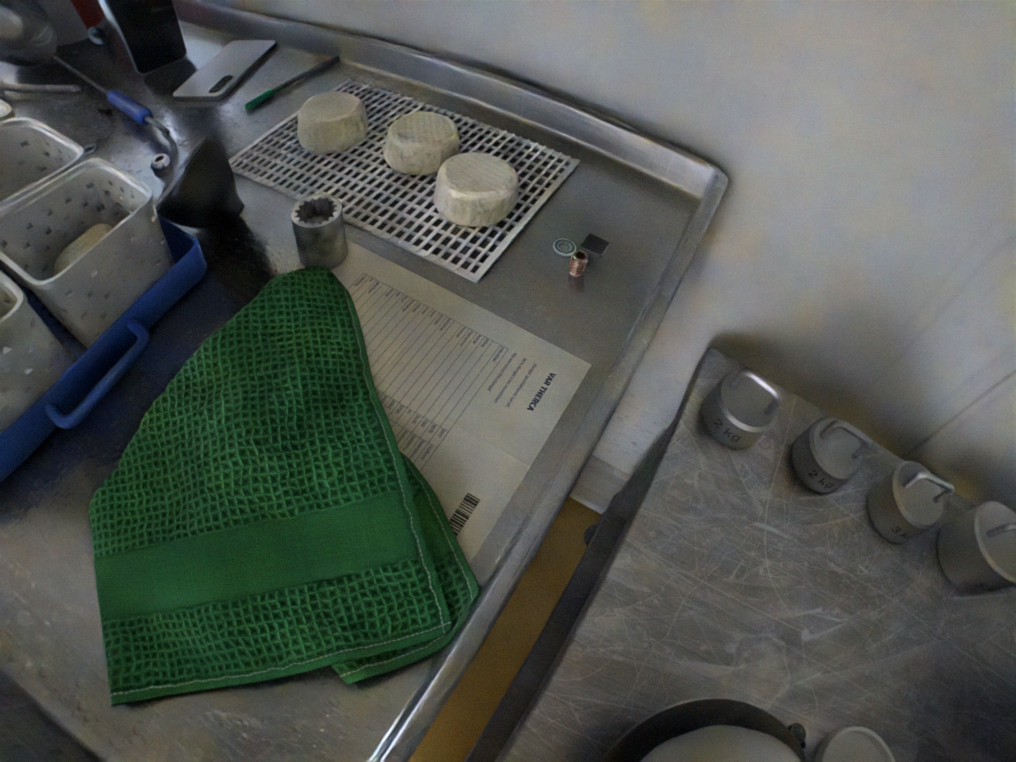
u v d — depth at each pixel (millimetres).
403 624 294
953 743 454
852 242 541
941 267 492
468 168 461
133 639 257
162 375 361
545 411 387
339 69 610
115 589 266
